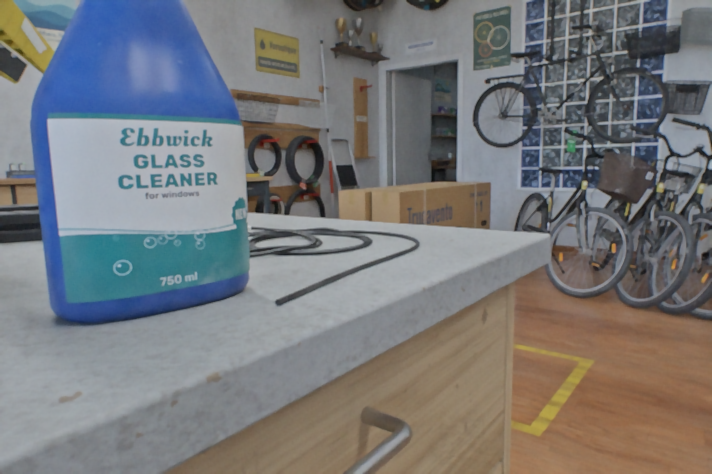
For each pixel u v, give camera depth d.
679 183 3.657
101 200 0.232
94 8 0.234
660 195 3.281
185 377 0.180
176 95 0.249
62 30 3.361
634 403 1.952
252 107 4.693
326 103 5.391
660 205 3.282
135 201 0.240
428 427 0.392
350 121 5.861
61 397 0.166
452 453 0.431
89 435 0.150
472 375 0.452
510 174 5.366
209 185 0.264
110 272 0.237
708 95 4.236
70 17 3.394
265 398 0.206
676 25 4.100
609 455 1.615
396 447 0.280
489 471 0.504
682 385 2.097
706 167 3.138
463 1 5.442
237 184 0.281
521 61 5.145
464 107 5.590
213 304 0.273
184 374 0.182
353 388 0.309
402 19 5.927
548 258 0.501
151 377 0.180
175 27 0.253
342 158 5.795
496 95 4.956
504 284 0.410
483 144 5.509
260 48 4.711
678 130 4.397
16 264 0.399
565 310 3.160
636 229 3.386
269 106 4.858
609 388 2.083
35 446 0.139
